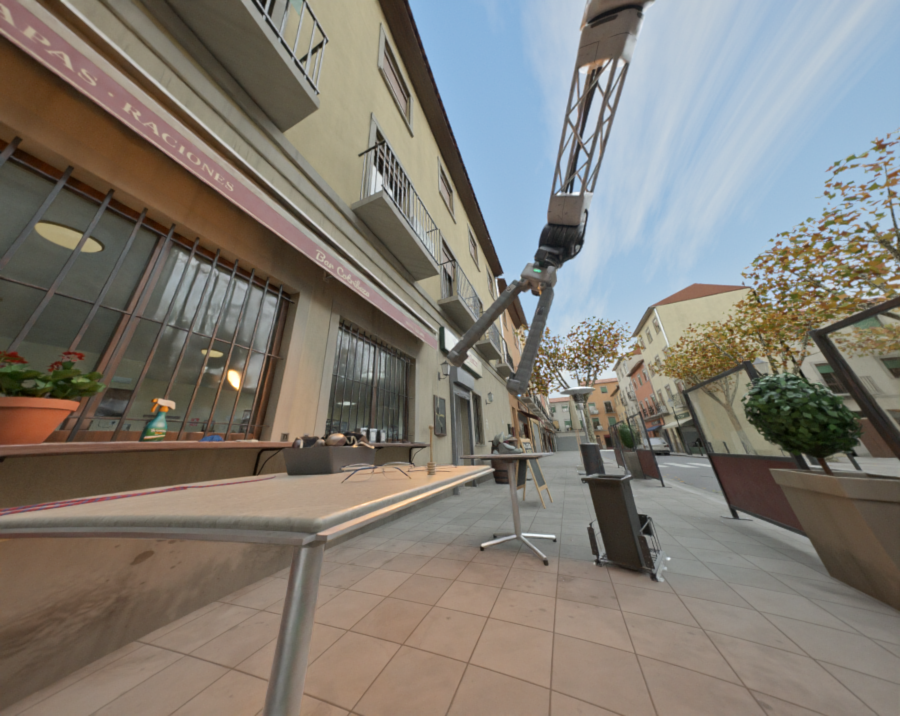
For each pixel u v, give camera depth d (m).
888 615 1.458
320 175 3.088
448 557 2.030
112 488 1.357
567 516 3.102
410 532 2.688
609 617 1.304
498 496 4.517
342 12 4.266
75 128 1.499
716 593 1.528
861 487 1.538
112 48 1.511
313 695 0.966
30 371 1.086
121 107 1.441
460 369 5.836
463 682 0.975
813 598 1.540
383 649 1.141
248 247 2.151
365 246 3.603
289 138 2.771
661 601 1.437
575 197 0.591
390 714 0.883
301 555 0.558
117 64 1.521
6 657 1.133
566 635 1.187
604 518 1.883
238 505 0.308
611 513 1.863
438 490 0.417
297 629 0.521
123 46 1.760
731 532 2.533
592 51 0.484
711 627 1.261
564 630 1.216
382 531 2.764
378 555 2.129
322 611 1.429
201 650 1.239
